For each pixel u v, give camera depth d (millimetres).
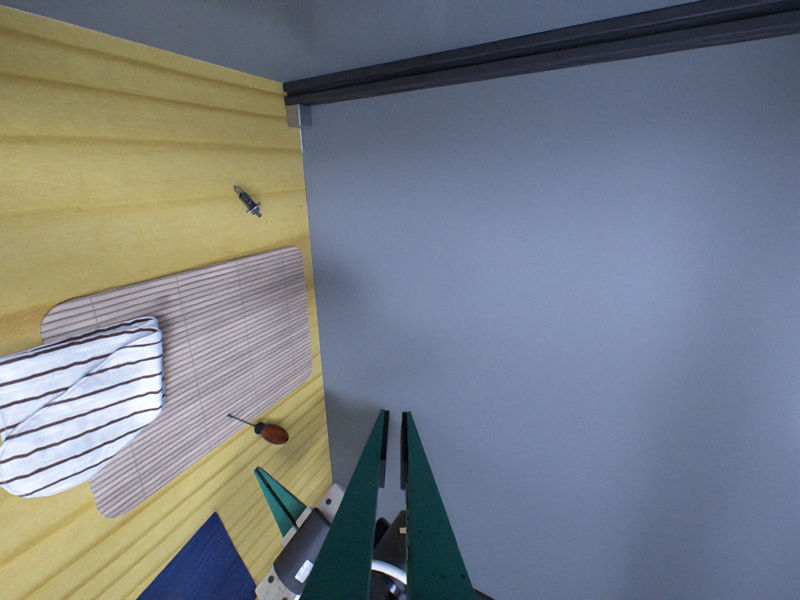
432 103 450
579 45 344
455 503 611
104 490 371
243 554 561
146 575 425
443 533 85
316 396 681
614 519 480
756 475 387
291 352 599
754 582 417
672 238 368
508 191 434
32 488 316
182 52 382
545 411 486
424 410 589
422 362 565
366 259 565
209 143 431
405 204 506
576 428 471
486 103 419
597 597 524
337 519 87
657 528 455
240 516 546
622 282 400
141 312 383
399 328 569
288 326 586
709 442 401
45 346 313
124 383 364
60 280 321
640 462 443
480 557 616
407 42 371
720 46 315
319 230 596
